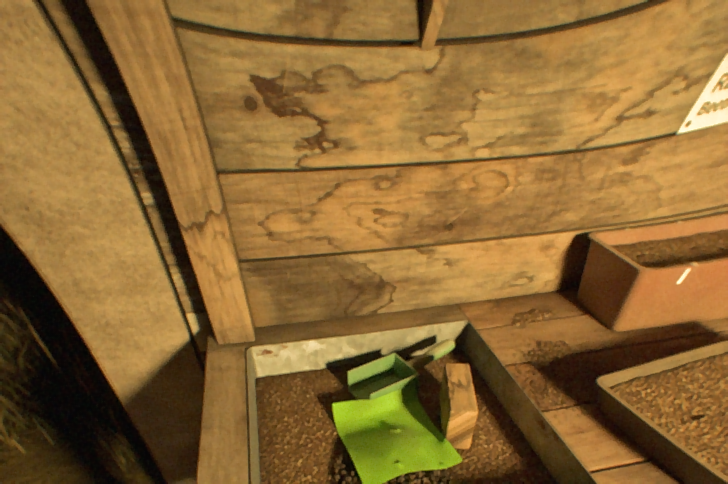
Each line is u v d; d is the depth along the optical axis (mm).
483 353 841
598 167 814
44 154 655
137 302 812
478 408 789
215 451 611
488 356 822
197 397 992
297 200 714
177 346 892
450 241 833
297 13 580
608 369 769
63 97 626
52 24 613
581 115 747
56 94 624
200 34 574
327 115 648
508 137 735
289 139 656
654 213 915
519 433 744
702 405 637
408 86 652
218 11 567
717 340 840
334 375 855
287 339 827
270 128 642
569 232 891
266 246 751
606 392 641
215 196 641
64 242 724
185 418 1025
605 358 795
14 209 689
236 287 740
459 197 780
